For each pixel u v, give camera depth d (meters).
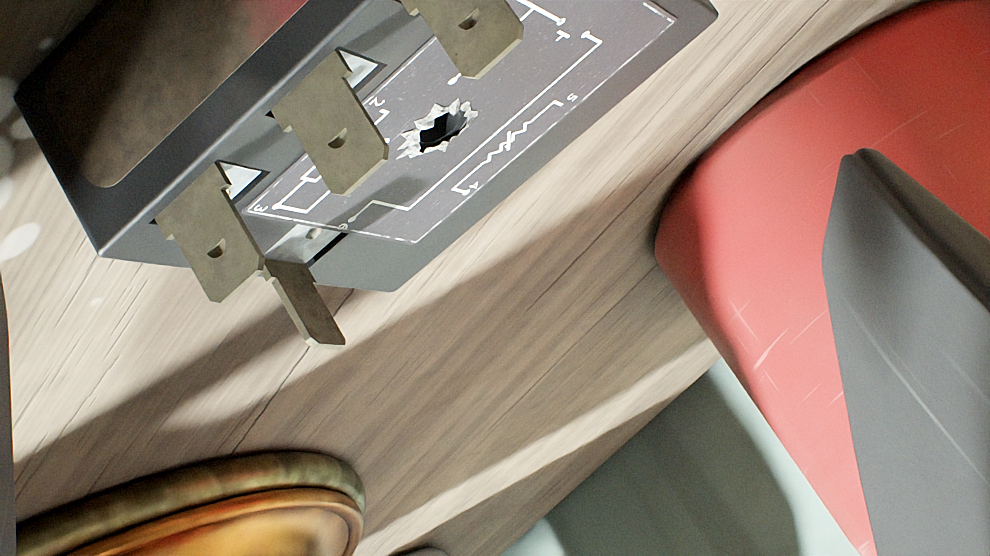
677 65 0.215
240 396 0.233
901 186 0.120
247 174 0.135
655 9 0.150
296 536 0.272
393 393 0.272
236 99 0.126
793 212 0.239
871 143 0.234
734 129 0.246
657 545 0.423
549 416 0.347
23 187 0.153
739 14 0.212
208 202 0.130
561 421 0.357
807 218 0.237
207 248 0.129
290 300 0.150
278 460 0.258
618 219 0.257
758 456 0.395
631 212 0.258
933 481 0.116
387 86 0.134
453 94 0.142
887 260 0.120
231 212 0.128
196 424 0.233
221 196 0.129
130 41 0.132
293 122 0.126
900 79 0.236
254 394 0.235
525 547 0.460
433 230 0.167
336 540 0.296
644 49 0.156
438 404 0.292
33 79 0.137
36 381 0.191
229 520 0.251
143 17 0.132
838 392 0.237
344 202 0.149
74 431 0.210
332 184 0.124
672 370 0.374
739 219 0.245
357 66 0.129
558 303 0.279
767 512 0.396
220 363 0.218
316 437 0.269
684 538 0.416
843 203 0.127
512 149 0.160
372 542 0.358
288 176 0.138
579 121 0.164
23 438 0.204
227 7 0.127
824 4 0.225
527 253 0.247
